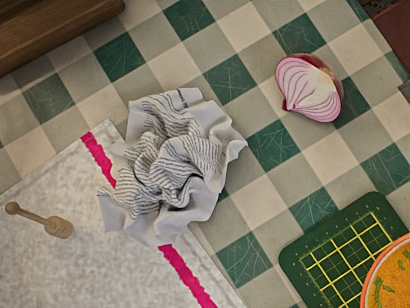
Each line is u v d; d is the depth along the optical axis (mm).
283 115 657
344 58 666
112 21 680
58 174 651
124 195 608
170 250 634
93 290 629
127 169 619
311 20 674
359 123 653
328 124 654
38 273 633
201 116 647
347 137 651
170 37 675
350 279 623
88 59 674
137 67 670
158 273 631
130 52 674
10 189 649
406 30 984
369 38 669
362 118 654
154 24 678
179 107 650
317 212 639
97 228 640
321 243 629
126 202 598
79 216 642
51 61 674
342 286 622
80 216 642
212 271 629
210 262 631
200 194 643
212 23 677
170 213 609
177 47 673
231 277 630
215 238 637
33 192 648
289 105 647
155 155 609
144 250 635
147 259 633
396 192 640
